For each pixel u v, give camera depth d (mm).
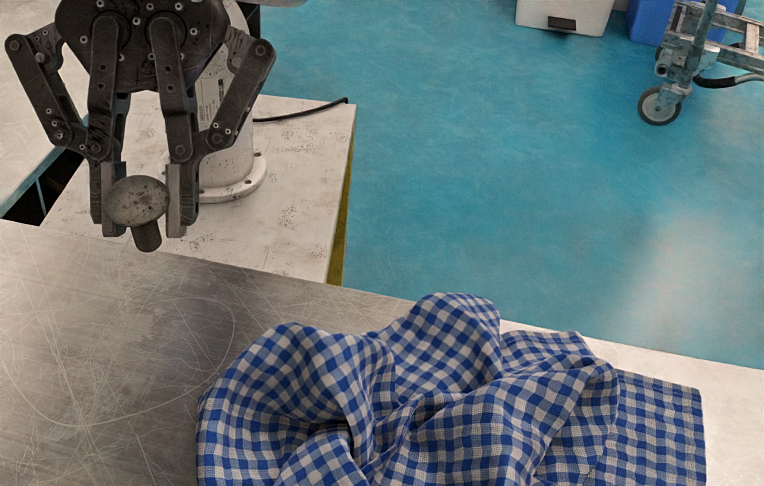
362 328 461
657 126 2312
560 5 2740
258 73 366
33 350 434
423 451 390
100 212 378
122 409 406
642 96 2284
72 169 1575
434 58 2589
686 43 2176
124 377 423
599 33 2773
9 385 414
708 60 2173
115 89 365
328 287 487
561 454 387
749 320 1675
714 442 407
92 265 492
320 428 401
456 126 2252
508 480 349
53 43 371
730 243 1887
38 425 395
